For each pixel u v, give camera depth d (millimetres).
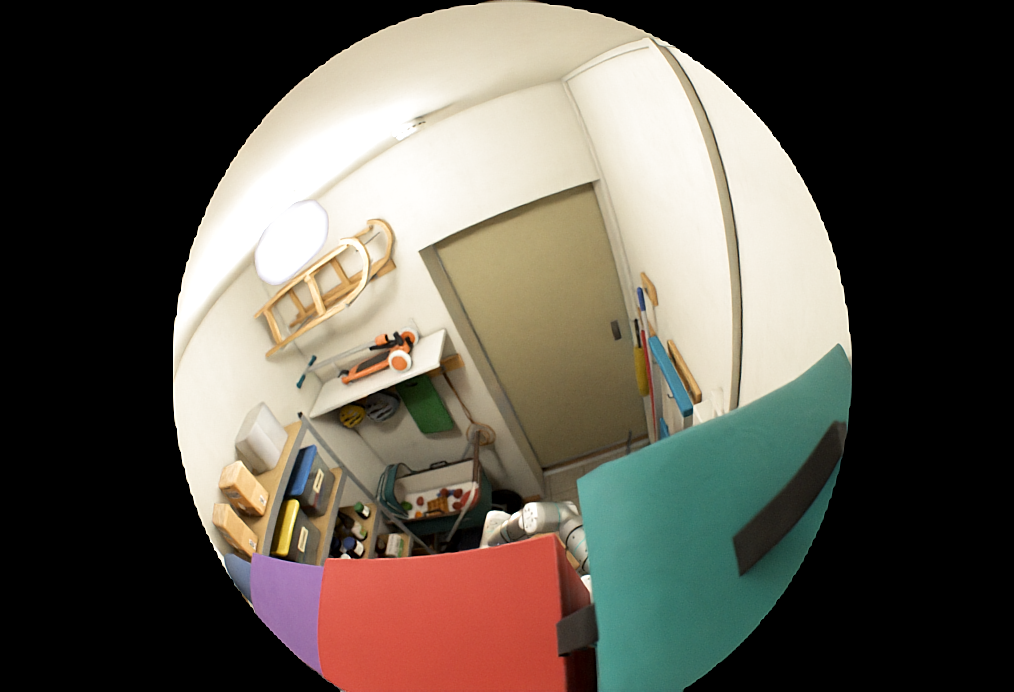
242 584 442
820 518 107
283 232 640
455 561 346
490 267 2064
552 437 2869
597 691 299
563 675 211
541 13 195
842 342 212
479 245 1984
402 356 1716
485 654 251
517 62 552
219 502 961
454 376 2153
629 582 175
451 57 344
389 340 1820
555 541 325
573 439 2892
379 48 172
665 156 669
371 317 1907
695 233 706
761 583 120
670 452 231
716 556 156
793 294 357
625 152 962
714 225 582
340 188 1465
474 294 2160
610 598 181
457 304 2112
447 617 295
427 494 2506
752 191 368
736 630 105
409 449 2518
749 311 552
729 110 279
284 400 1751
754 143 273
